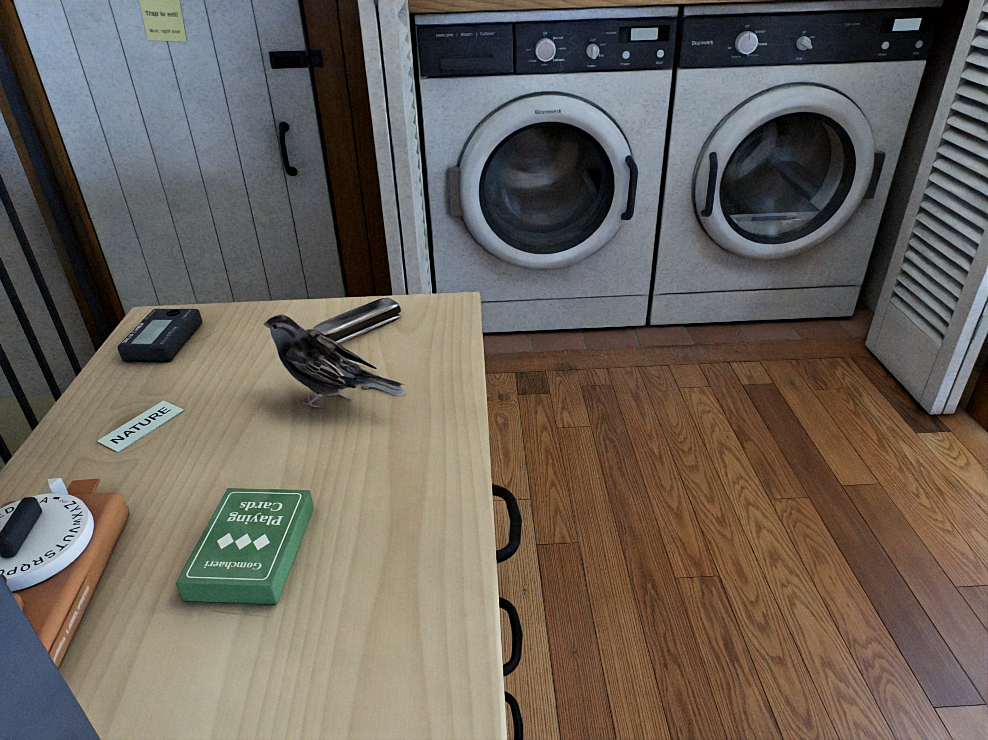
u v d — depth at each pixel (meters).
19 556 0.465
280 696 0.422
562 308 2.005
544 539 1.394
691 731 1.065
